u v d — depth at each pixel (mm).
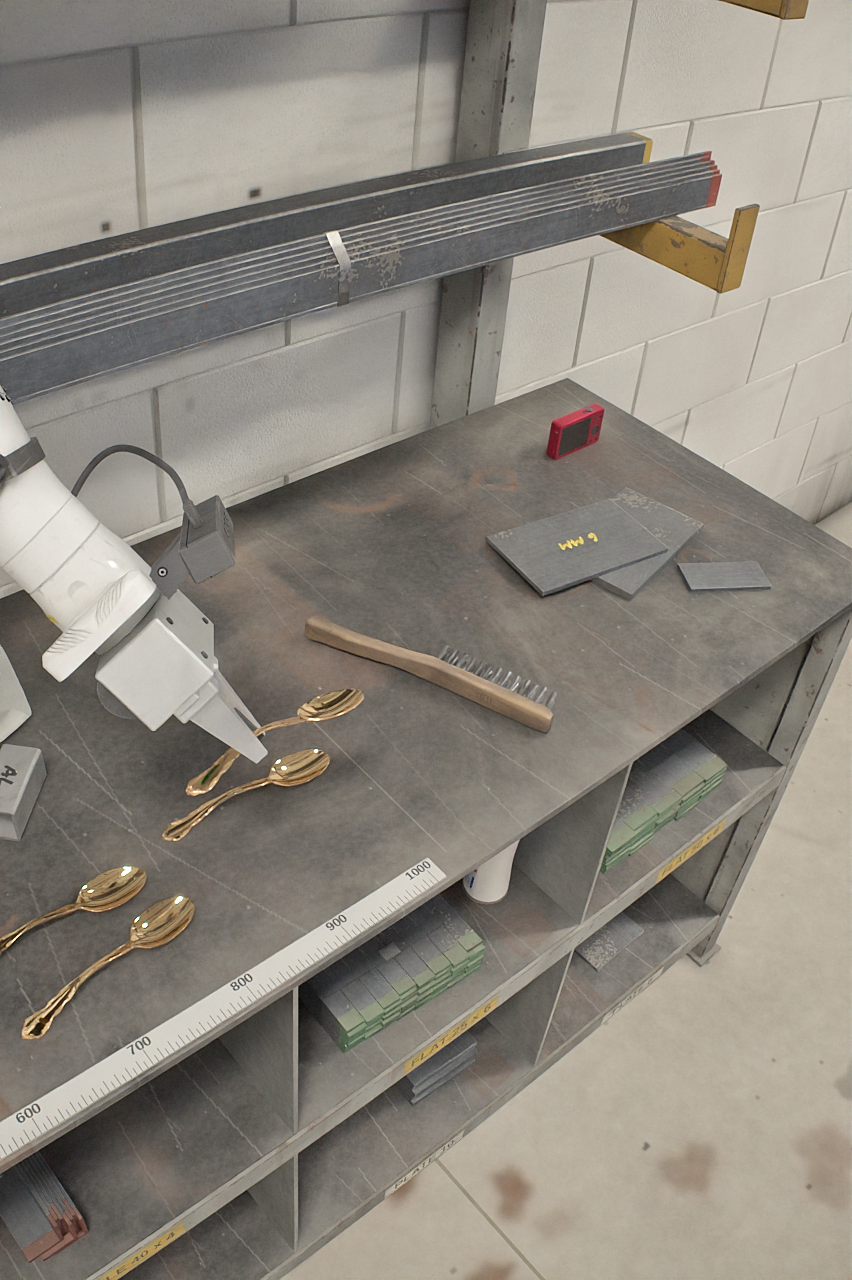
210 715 788
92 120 1117
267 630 1249
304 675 1198
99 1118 1170
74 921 946
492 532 1418
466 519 1436
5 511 717
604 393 2024
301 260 971
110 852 1005
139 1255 1076
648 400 2136
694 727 1694
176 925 948
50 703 1140
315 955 938
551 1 1427
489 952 1371
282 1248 1427
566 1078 1794
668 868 1510
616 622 1301
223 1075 1222
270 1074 1147
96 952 925
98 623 707
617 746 1150
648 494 1512
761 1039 1865
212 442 1477
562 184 1151
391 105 1357
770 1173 1681
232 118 1224
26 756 1030
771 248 2133
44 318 845
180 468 1465
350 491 1466
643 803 1504
